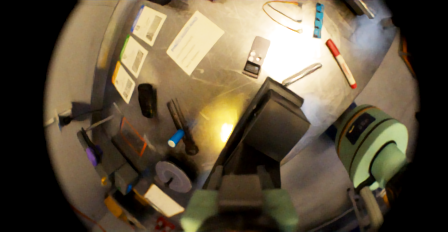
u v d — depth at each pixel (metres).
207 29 0.325
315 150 1.233
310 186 1.374
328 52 0.273
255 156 0.245
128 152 0.589
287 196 0.105
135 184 0.700
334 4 0.224
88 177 0.770
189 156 0.471
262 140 0.257
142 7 0.339
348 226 1.490
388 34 0.184
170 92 0.409
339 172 1.232
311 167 1.298
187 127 0.433
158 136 0.482
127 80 0.443
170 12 0.330
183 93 0.399
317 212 1.491
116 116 0.518
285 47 0.298
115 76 0.457
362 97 0.957
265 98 0.319
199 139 0.436
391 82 0.786
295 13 0.264
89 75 0.423
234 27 0.311
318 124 0.333
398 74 0.718
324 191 1.353
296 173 1.362
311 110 0.327
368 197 0.286
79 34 0.245
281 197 0.104
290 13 0.267
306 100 0.324
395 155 0.228
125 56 0.414
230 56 0.336
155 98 0.432
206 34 0.330
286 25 0.280
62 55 0.212
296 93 0.325
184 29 0.337
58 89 0.259
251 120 0.338
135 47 0.391
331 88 0.297
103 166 0.483
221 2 0.295
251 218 0.073
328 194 1.354
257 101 0.336
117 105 0.504
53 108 0.255
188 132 0.438
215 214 0.082
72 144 0.468
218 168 0.195
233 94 0.365
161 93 0.419
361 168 0.345
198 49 0.347
